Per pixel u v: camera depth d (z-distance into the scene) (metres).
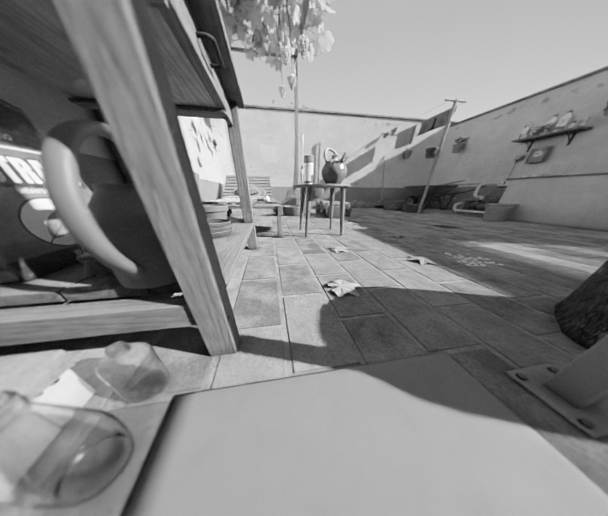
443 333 0.425
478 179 3.152
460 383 0.307
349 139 3.456
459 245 1.152
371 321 0.463
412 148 3.729
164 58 0.381
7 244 0.296
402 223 2.004
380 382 0.308
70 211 0.194
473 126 3.154
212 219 0.738
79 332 0.286
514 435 0.242
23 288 0.302
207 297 0.287
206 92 0.509
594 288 0.417
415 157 3.830
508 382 0.315
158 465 0.214
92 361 0.351
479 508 0.186
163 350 0.376
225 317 0.316
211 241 0.279
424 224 1.935
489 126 2.932
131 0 0.144
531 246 1.136
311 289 0.617
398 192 4.163
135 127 0.174
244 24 1.655
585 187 1.698
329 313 0.494
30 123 0.357
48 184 0.185
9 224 0.299
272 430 0.246
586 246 1.141
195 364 0.345
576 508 0.186
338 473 0.209
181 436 0.239
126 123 0.171
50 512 0.185
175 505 0.187
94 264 0.332
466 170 3.328
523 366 0.344
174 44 0.345
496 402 0.280
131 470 0.214
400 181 4.040
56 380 0.242
